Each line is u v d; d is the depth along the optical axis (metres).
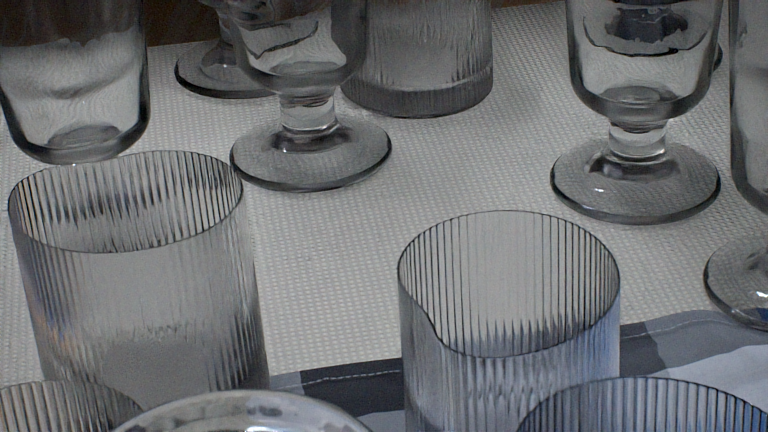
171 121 0.892
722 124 0.862
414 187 0.820
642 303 0.735
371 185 0.824
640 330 0.717
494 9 0.986
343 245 0.782
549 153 0.846
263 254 0.781
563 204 0.805
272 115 0.892
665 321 0.719
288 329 0.731
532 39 0.952
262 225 0.801
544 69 0.921
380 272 0.763
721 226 0.783
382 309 0.740
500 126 0.871
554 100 0.892
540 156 0.843
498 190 0.816
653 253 0.767
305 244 0.785
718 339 0.699
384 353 0.714
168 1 1.021
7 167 0.859
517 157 0.843
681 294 0.739
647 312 0.729
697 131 0.858
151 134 0.881
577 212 0.798
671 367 0.694
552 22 0.969
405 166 0.838
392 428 0.671
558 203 0.805
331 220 0.800
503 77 0.915
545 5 0.988
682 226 0.785
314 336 0.726
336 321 0.734
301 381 0.699
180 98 0.913
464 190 0.816
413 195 0.813
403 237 0.784
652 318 0.726
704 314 0.718
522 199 0.809
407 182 0.824
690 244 0.772
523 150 0.849
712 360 0.691
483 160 0.841
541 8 0.985
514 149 0.850
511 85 0.907
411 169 0.835
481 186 0.819
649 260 0.763
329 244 0.783
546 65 0.925
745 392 0.676
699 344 0.700
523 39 0.952
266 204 0.817
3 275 0.776
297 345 0.721
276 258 0.777
